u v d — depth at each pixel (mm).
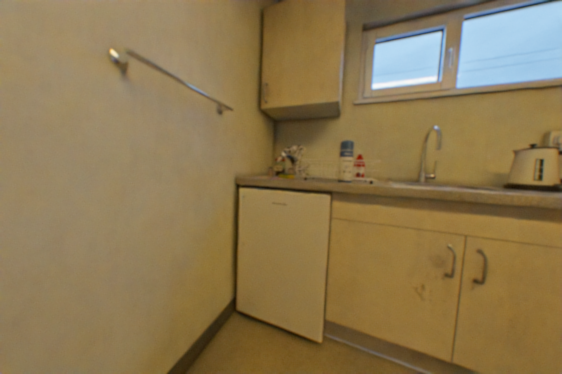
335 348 965
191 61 754
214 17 862
